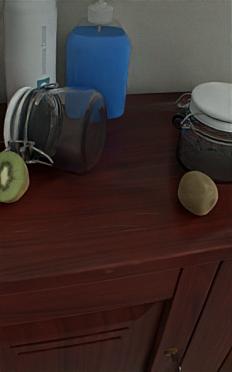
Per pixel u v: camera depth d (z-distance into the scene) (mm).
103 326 544
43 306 477
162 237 487
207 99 521
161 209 522
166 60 726
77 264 448
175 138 640
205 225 507
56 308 486
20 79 576
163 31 689
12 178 489
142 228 495
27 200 513
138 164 584
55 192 528
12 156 496
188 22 689
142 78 738
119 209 516
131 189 545
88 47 579
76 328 533
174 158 602
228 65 764
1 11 597
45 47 557
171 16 674
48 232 478
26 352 546
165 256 467
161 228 498
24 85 581
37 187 532
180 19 682
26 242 464
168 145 624
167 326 581
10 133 514
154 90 760
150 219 507
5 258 444
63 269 441
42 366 577
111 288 487
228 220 517
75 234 479
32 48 548
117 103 648
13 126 511
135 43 691
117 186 547
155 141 629
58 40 653
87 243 471
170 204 530
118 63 603
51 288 449
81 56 587
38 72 574
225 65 762
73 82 615
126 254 464
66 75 619
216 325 624
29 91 521
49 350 553
